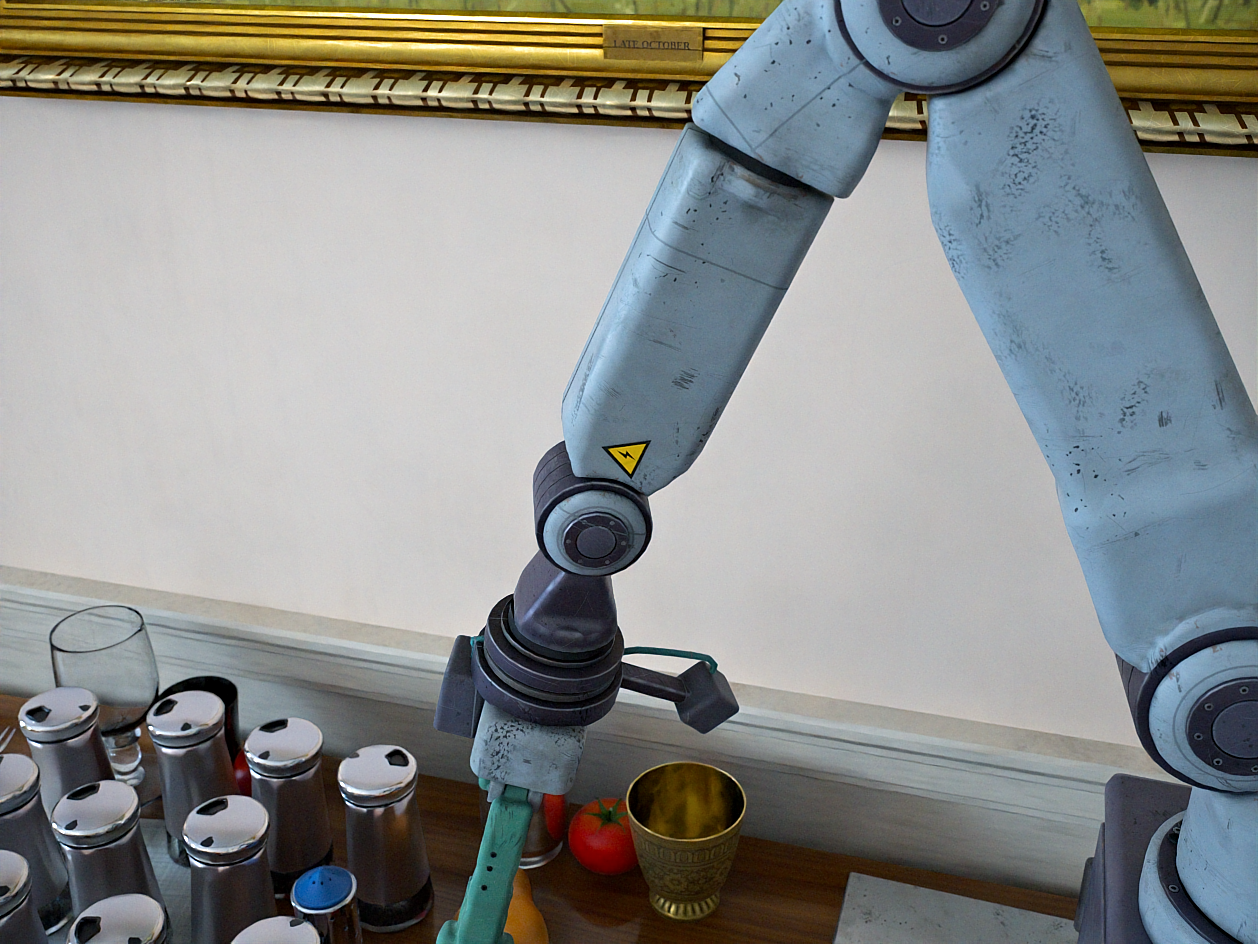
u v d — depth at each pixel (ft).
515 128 2.640
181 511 3.332
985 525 2.718
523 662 1.808
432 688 3.285
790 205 1.488
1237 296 2.384
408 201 2.777
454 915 2.913
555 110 2.433
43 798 2.995
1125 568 1.572
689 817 2.998
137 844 2.685
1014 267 1.449
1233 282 2.375
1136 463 1.521
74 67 2.695
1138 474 1.527
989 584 2.773
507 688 1.827
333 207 2.834
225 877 2.581
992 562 2.749
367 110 2.568
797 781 3.141
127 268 3.058
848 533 2.817
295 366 3.041
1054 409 1.511
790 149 1.442
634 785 2.896
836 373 2.668
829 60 1.396
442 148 2.703
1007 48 1.337
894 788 3.029
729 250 1.518
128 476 3.332
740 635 3.008
